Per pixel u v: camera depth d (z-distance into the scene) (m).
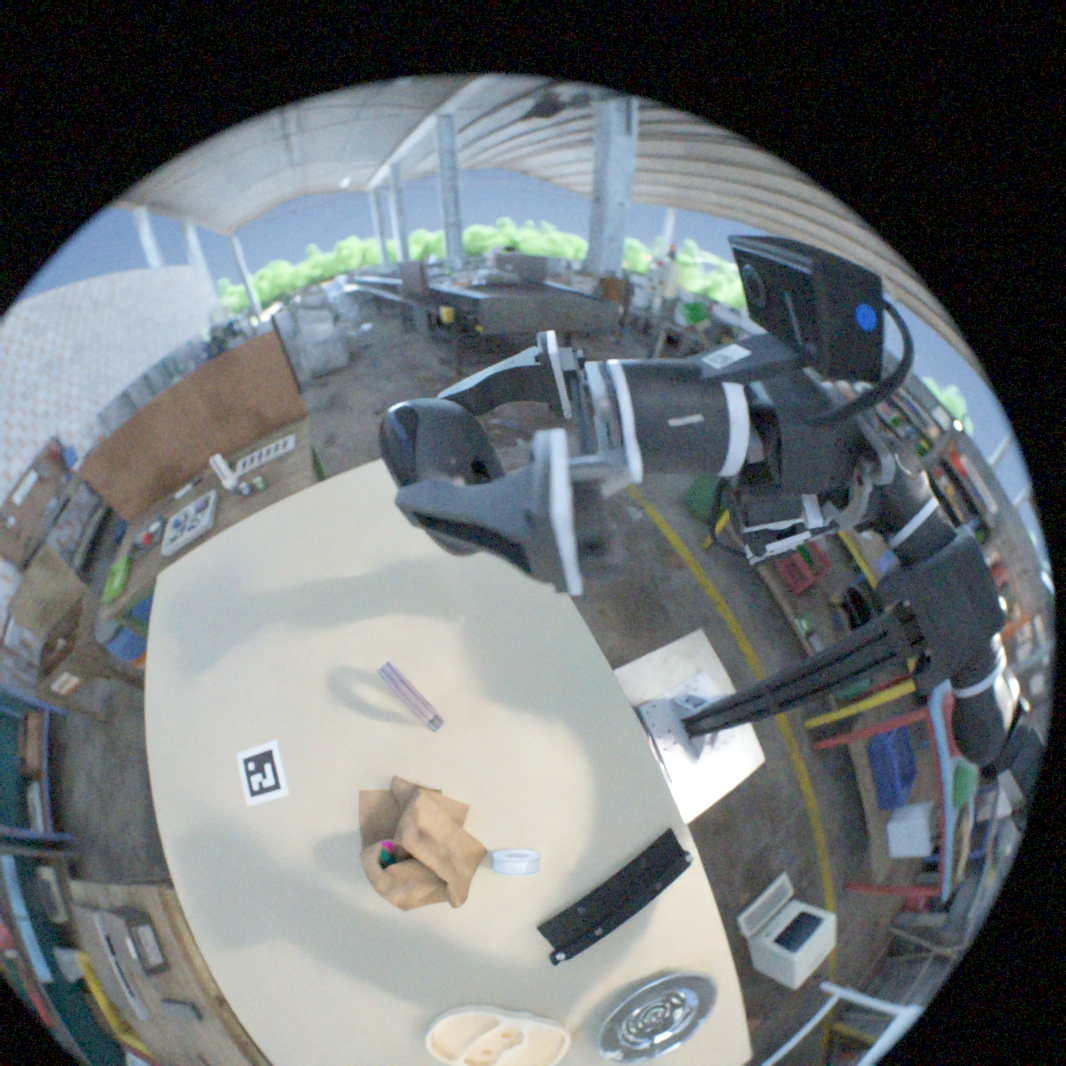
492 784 0.393
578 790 0.385
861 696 1.006
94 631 0.879
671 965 0.266
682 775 0.675
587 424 0.117
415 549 0.536
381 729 0.424
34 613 0.655
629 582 1.445
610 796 0.379
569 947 0.292
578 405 0.124
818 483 0.085
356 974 0.284
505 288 1.731
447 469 0.139
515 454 1.822
